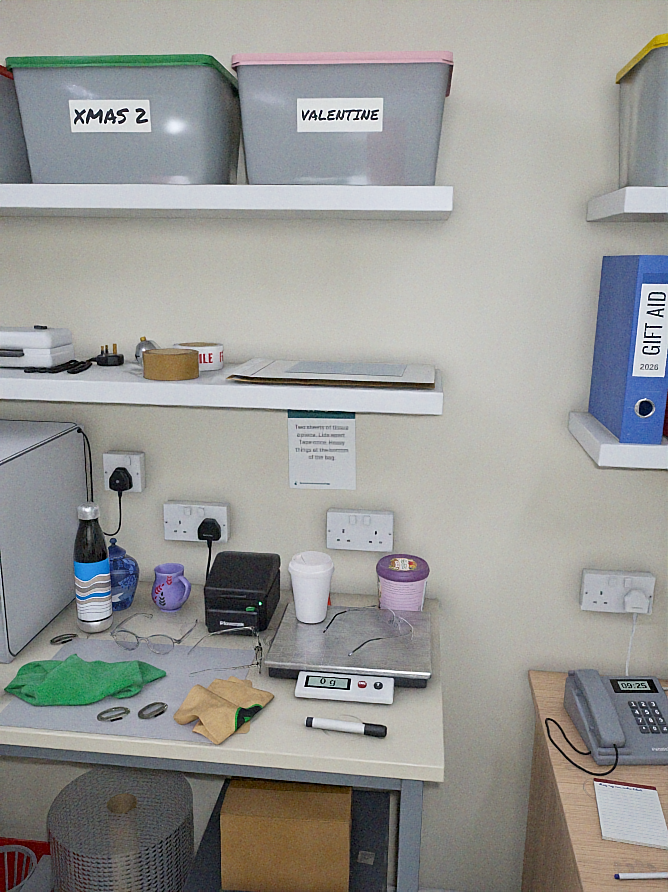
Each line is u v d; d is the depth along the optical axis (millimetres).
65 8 1542
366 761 1178
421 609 1644
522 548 1696
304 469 1709
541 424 1627
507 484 1666
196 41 1529
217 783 1928
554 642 1738
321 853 1427
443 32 1474
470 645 1763
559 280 1556
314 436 1689
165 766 1262
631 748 1438
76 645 1506
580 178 1507
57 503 1606
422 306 1599
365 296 1607
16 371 1501
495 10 1456
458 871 1908
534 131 1497
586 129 1485
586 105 1476
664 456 1317
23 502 1467
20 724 1250
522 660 1757
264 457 1714
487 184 1529
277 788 1486
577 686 1556
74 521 1690
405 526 1714
